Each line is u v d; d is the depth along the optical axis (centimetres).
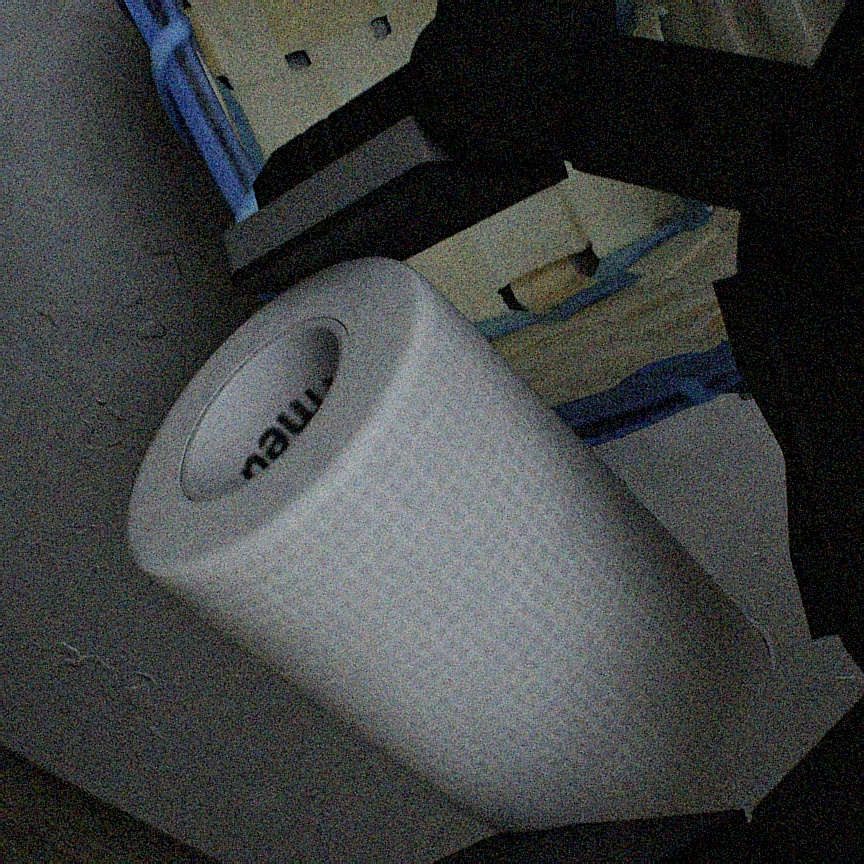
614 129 11.1
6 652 34.9
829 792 10.4
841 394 10.6
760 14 31.1
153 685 35.8
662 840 14.1
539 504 14.4
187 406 16.1
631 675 15.3
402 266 14.7
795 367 10.9
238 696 36.3
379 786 37.3
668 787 16.1
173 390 35.5
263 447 16.1
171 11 23.0
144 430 35.4
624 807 16.0
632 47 10.9
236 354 16.1
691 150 10.6
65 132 34.4
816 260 10.6
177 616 35.9
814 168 9.9
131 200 34.9
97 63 34.5
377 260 15.2
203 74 23.2
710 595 16.8
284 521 13.1
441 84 12.9
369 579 13.5
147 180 35.0
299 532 13.1
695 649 16.0
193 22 33.7
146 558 14.4
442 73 12.8
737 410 38.9
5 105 34.0
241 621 14.1
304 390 16.1
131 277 35.0
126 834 41.0
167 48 22.9
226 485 15.6
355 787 37.2
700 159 10.6
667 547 16.4
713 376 25.4
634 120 11.0
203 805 36.3
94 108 34.5
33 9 34.0
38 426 34.8
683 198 36.2
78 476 35.1
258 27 34.6
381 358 13.7
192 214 35.3
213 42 33.9
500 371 14.7
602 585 15.0
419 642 14.0
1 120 34.0
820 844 10.5
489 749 15.2
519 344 33.0
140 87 34.7
